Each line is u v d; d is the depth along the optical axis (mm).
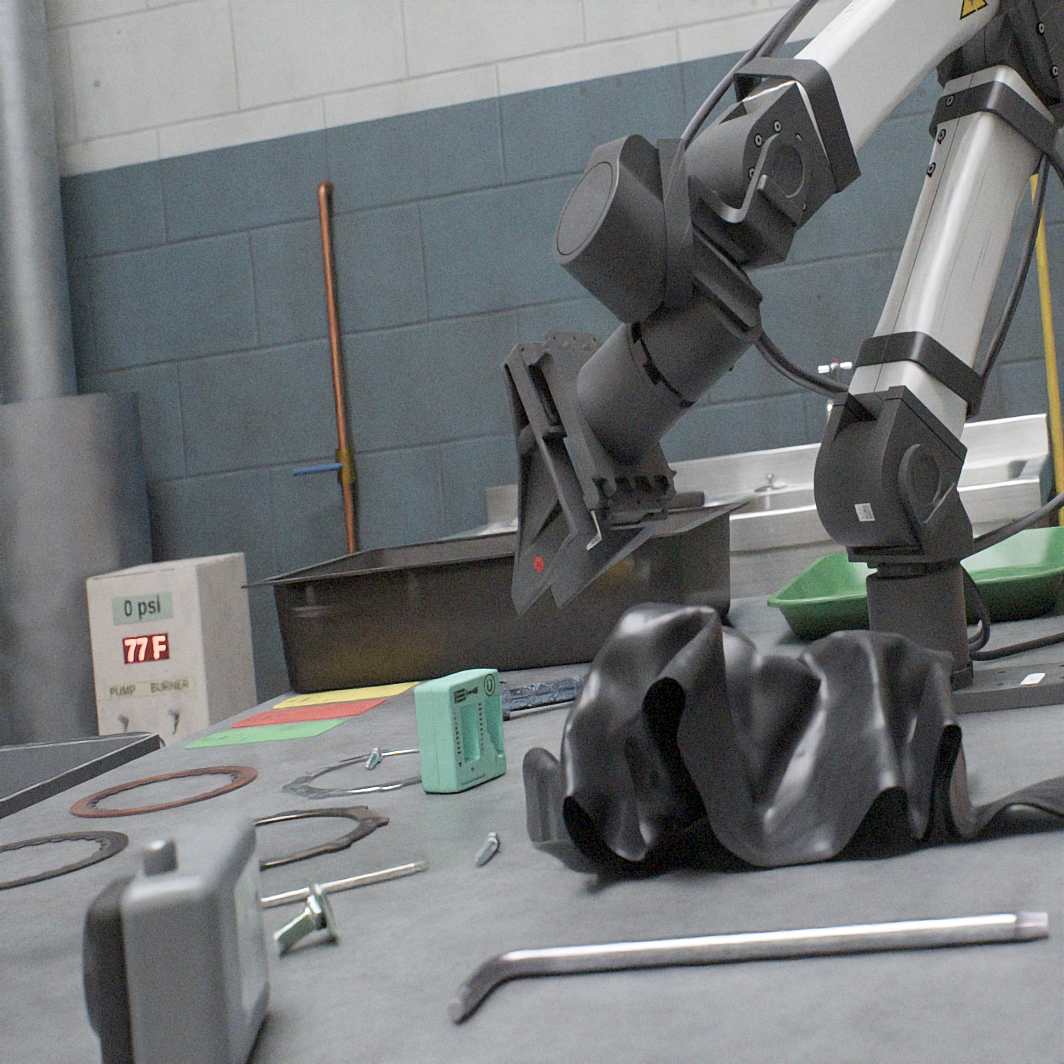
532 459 1067
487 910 797
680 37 3617
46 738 3462
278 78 3817
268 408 3842
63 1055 680
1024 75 1151
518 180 3702
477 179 3722
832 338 3563
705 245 995
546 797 878
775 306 3587
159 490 3906
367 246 3781
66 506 3484
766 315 3592
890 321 1122
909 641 864
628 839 812
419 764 1167
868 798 787
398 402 3775
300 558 3835
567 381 1043
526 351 1047
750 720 847
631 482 1046
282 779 1182
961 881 739
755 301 1017
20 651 3456
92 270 3928
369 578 1549
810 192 1037
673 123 3625
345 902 845
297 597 1566
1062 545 1687
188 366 3882
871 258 3541
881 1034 583
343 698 1509
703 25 3605
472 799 1035
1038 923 651
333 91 3789
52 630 3464
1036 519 1127
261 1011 668
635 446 1042
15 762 1494
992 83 1143
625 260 968
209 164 3859
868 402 1119
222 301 3860
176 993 591
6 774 1496
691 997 645
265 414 3844
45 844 1080
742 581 2978
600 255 963
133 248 3905
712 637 812
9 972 807
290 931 772
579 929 748
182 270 3880
